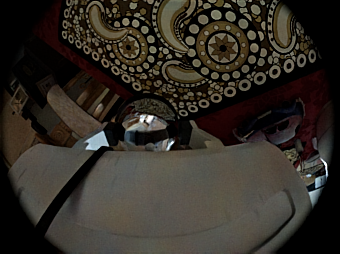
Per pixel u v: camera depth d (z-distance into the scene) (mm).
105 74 158
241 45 69
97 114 313
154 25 78
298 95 71
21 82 244
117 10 64
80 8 51
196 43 86
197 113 174
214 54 89
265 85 89
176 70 120
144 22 76
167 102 126
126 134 86
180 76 126
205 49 88
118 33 90
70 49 114
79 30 82
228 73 101
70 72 643
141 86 159
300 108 65
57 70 460
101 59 127
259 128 117
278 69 66
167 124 92
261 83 90
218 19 58
